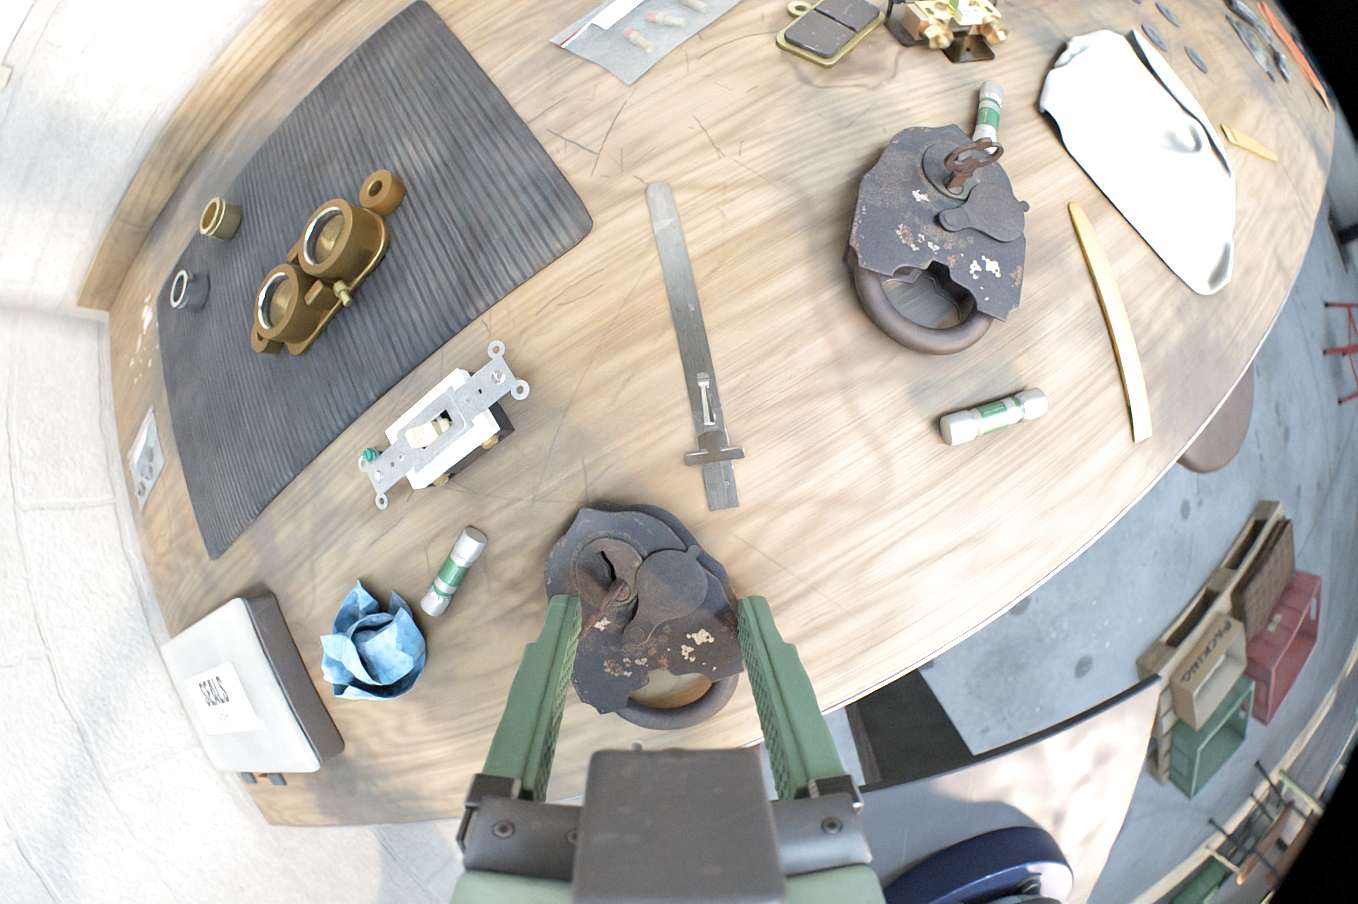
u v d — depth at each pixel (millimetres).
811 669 201
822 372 201
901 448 192
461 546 231
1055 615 867
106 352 424
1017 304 157
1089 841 175
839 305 199
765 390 208
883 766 383
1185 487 736
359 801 278
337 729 278
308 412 272
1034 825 197
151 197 341
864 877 61
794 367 204
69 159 217
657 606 193
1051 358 171
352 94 273
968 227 159
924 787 226
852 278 195
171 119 285
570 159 231
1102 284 157
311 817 298
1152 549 774
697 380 214
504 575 240
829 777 97
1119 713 185
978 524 182
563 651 157
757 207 207
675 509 218
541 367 234
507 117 237
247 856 293
